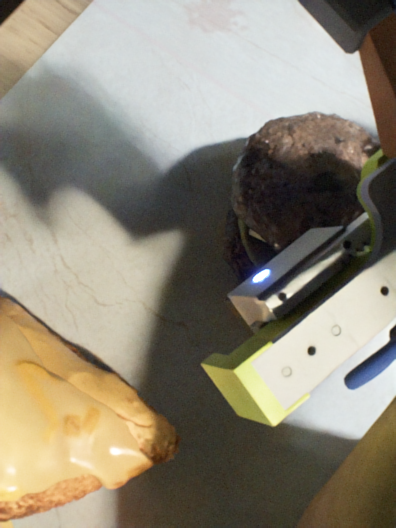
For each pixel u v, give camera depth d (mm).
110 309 527
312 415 509
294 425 507
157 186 548
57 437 473
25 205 545
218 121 560
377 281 394
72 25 580
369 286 393
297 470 500
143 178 550
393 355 339
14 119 561
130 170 551
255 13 582
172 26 579
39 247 538
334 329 390
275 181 479
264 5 584
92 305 527
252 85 567
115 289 530
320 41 576
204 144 556
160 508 495
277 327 397
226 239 523
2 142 557
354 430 507
